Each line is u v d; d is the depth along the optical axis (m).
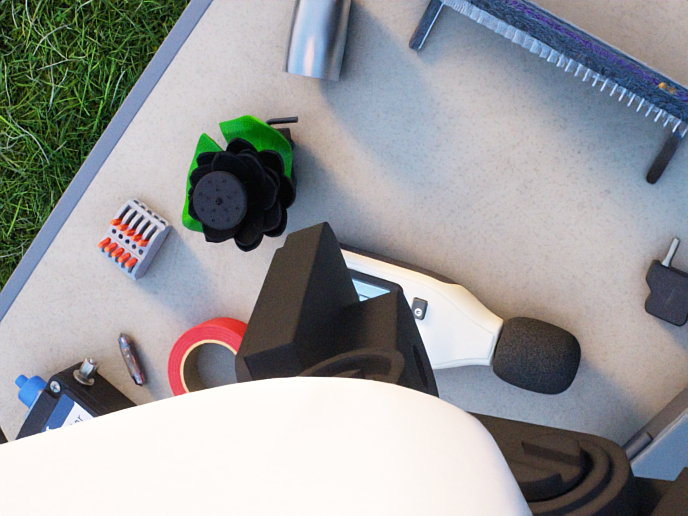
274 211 0.506
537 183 0.520
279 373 0.095
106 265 0.602
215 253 0.580
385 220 0.547
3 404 0.642
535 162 0.518
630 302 0.515
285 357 0.094
